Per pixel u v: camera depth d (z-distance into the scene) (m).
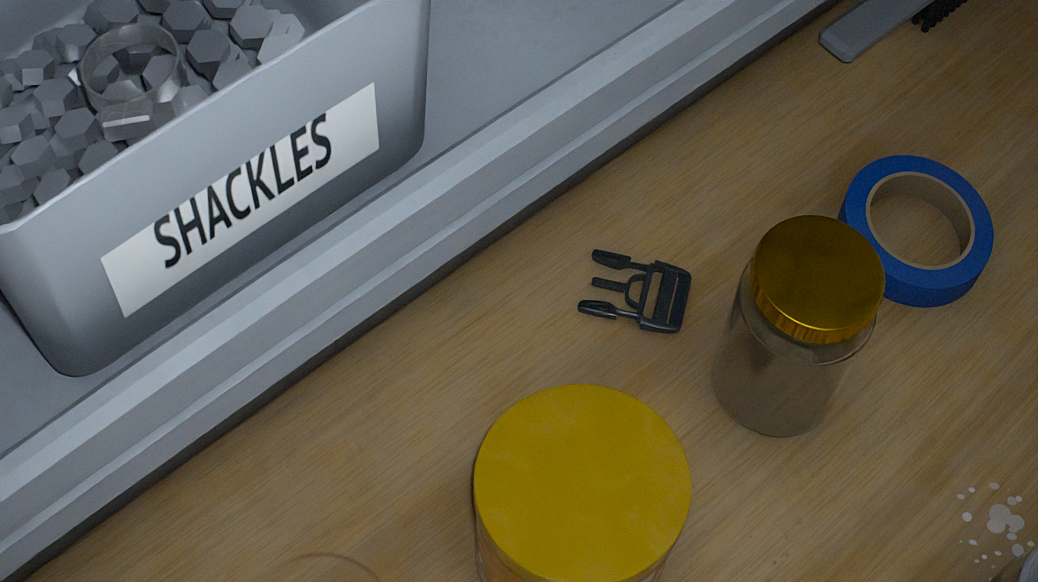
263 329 0.356
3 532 0.329
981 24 1.003
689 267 0.867
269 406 0.803
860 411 0.813
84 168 0.369
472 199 0.389
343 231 0.362
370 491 0.775
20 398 0.358
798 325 0.694
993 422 0.811
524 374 0.821
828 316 0.696
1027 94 0.965
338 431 0.795
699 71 0.439
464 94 0.422
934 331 0.846
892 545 0.765
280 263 0.357
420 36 0.354
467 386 0.815
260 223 0.363
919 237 0.887
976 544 0.765
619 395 0.690
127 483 0.360
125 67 0.404
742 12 0.430
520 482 0.662
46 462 0.324
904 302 0.854
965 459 0.797
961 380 0.827
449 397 0.810
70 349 0.342
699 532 0.768
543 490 0.660
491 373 0.820
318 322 0.377
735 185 0.904
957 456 0.798
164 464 0.773
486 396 0.812
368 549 0.756
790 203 0.898
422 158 0.407
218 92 0.310
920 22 0.999
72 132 0.374
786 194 0.901
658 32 0.406
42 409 0.357
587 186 0.899
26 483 0.322
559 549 0.643
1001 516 0.776
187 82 0.396
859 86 0.958
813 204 0.898
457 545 0.759
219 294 0.379
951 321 0.851
